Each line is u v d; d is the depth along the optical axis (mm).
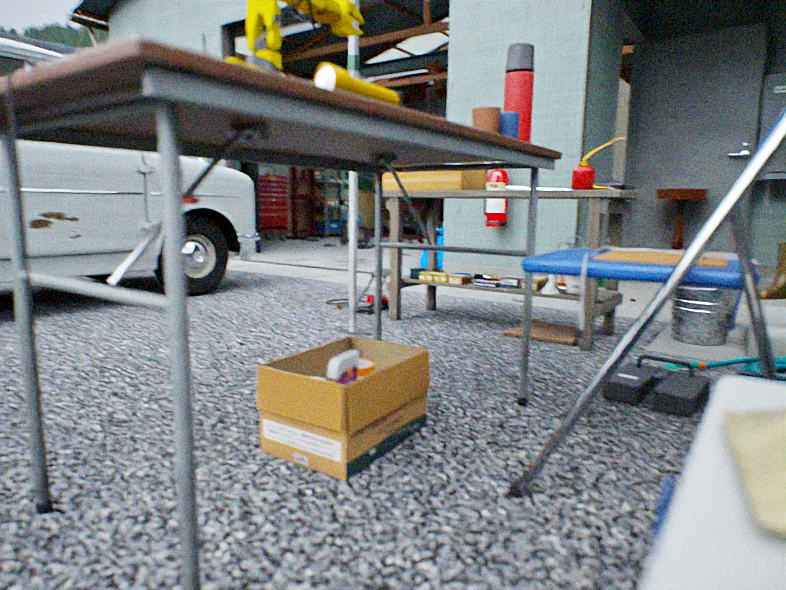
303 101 685
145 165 2831
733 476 383
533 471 1010
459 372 1842
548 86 3568
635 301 3283
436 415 1455
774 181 4376
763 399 542
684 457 1213
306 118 693
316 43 8065
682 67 4526
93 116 689
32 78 618
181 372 646
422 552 872
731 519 330
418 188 2472
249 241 3472
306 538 899
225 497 1034
